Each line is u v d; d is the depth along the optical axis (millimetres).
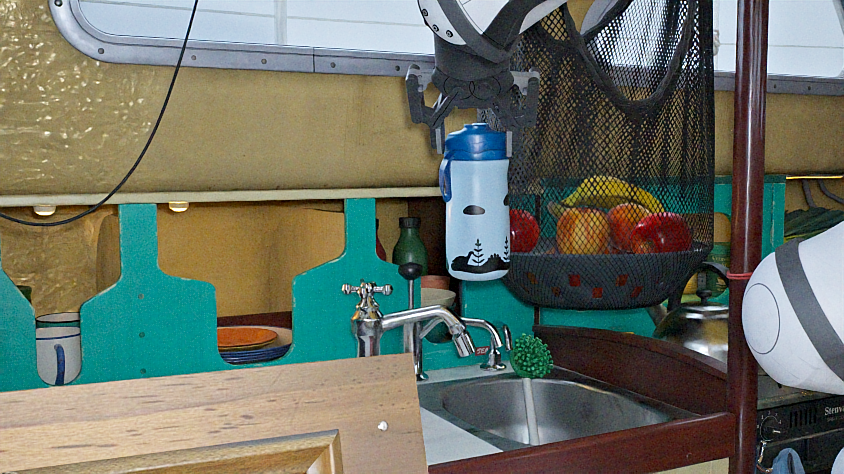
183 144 1223
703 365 1144
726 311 1370
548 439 1355
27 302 1127
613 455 963
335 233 1416
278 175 1298
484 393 1346
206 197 1221
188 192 1211
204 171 1245
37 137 1135
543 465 921
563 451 931
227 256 1705
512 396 1363
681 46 1208
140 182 1208
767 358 601
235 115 1247
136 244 1184
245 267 1727
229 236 1705
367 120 1344
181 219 1656
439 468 866
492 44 680
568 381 1342
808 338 569
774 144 1765
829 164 1855
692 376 1170
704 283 1841
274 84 1264
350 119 1330
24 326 1128
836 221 2196
